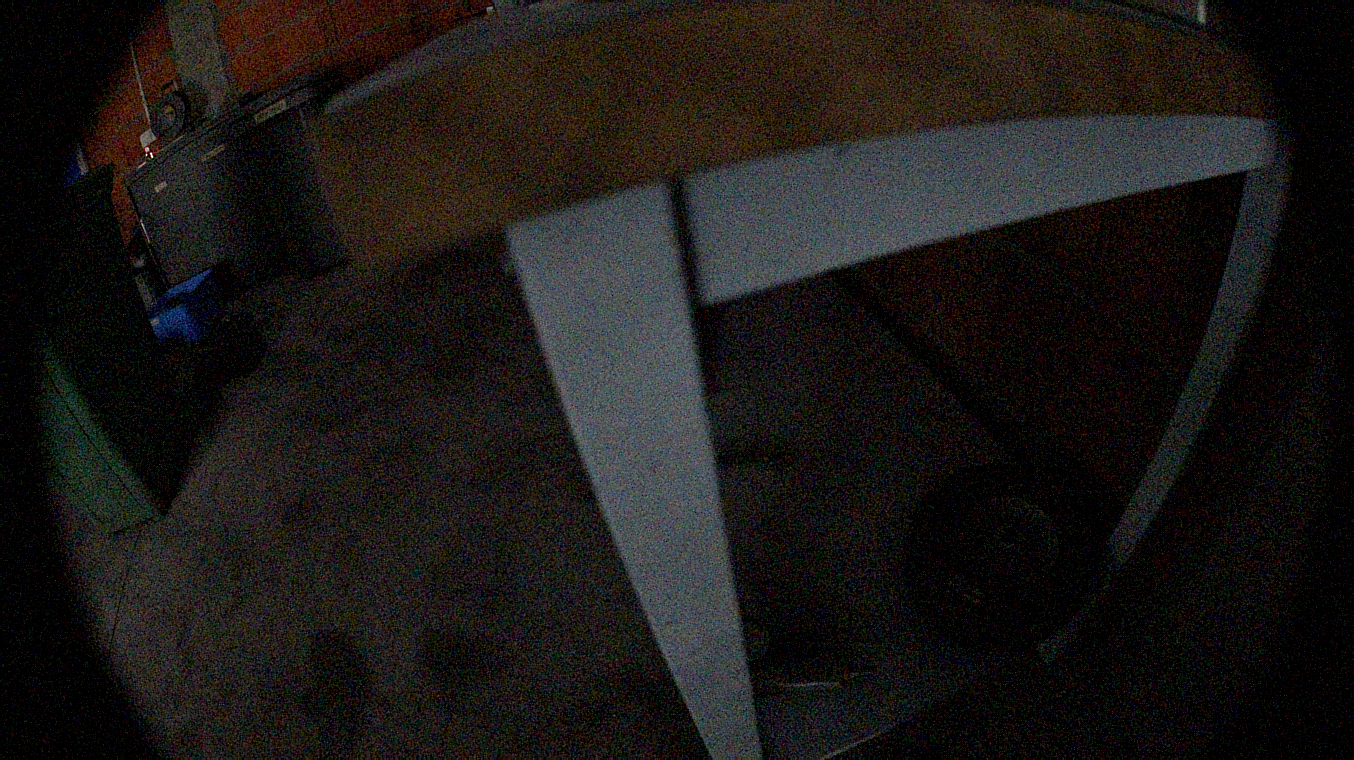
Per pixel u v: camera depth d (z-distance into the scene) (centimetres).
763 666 60.5
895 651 61.1
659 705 81.9
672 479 19.0
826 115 11.4
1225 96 14.7
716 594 23.9
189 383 150.6
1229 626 40.2
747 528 78.8
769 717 57.7
